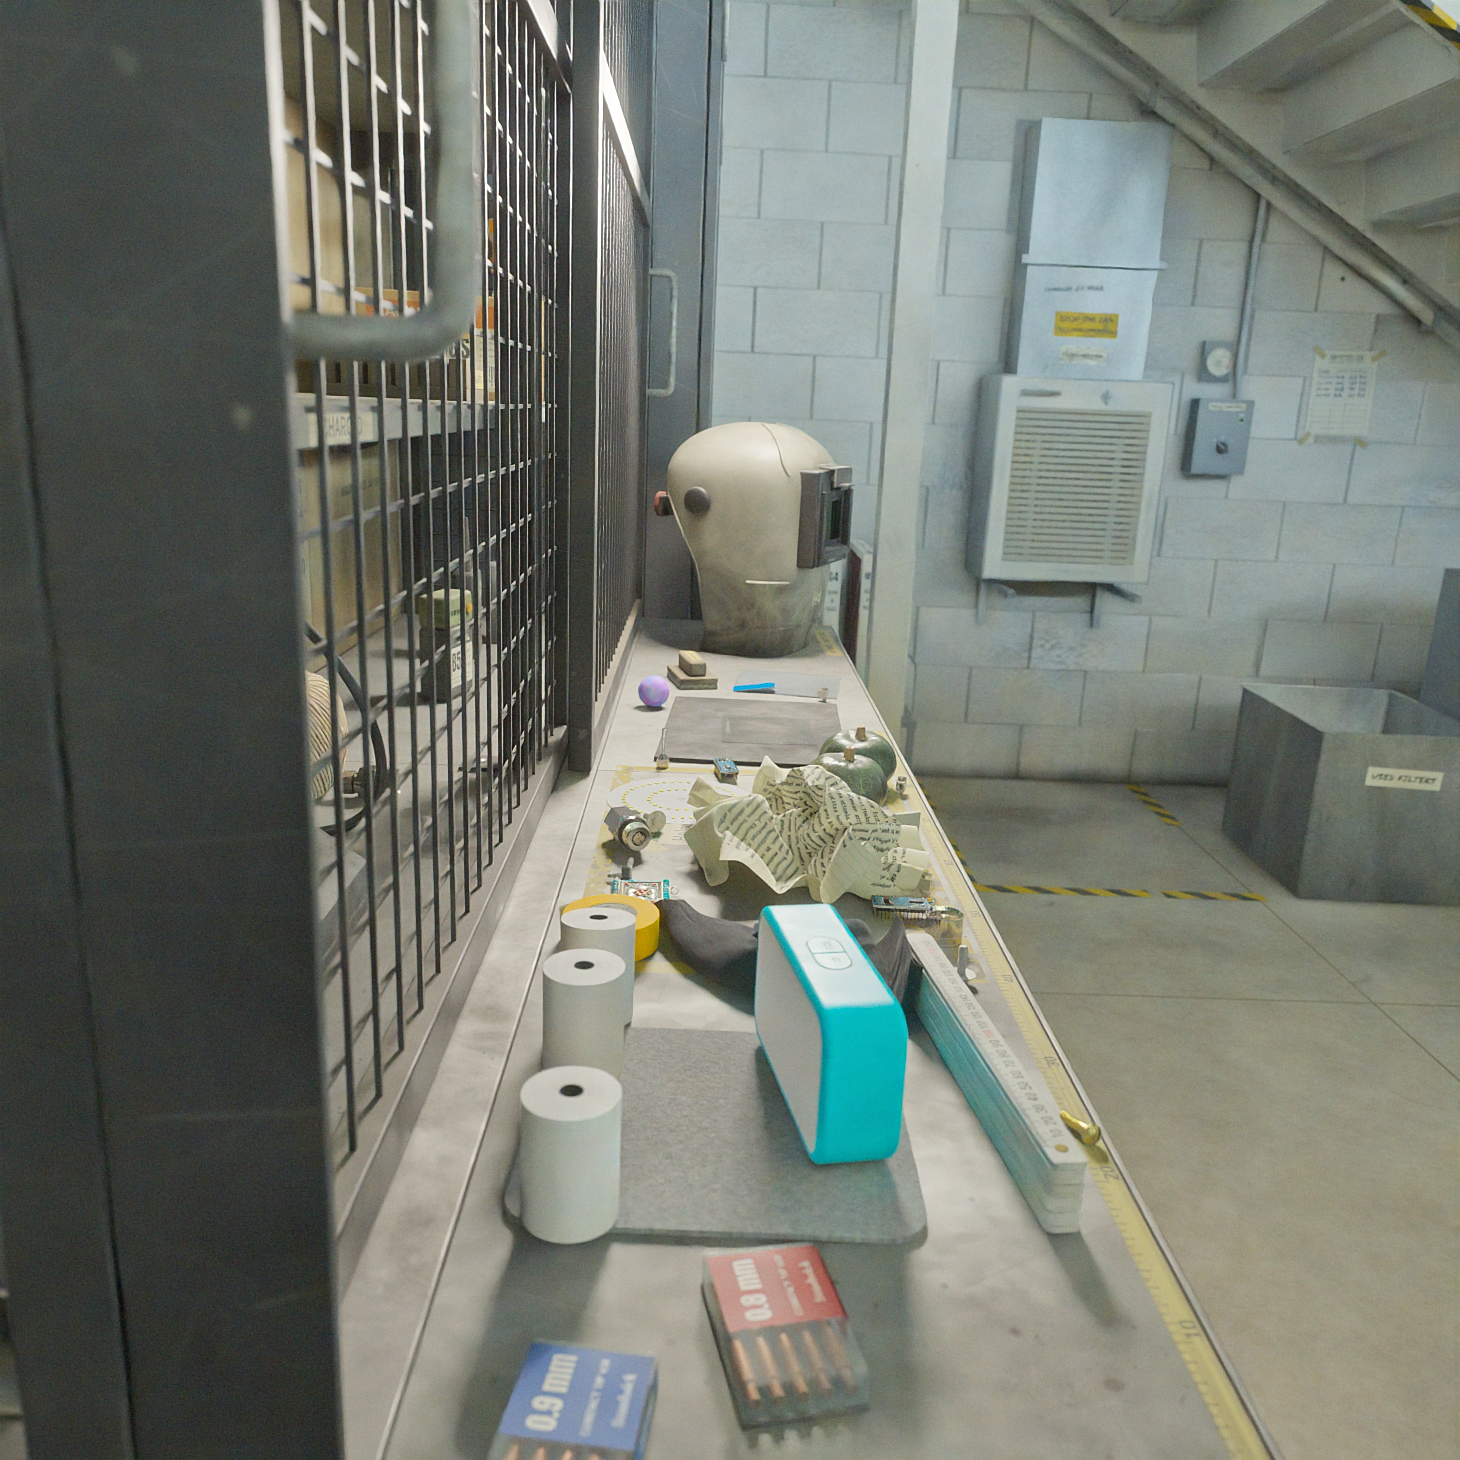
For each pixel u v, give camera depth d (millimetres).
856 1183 552
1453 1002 2829
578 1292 483
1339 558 4228
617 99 1142
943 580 4224
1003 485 3867
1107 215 3748
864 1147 549
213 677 289
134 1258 330
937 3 2682
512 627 1109
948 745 4379
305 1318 336
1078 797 4235
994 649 4291
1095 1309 486
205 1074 316
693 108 1814
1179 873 3562
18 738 292
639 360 1784
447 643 648
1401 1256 1951
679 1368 447
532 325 913
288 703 291
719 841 900
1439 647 3625
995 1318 478
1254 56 3423
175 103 257
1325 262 3975
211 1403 342
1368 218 3852
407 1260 488
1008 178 3893
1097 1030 2626
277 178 262
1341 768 3306
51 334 268
